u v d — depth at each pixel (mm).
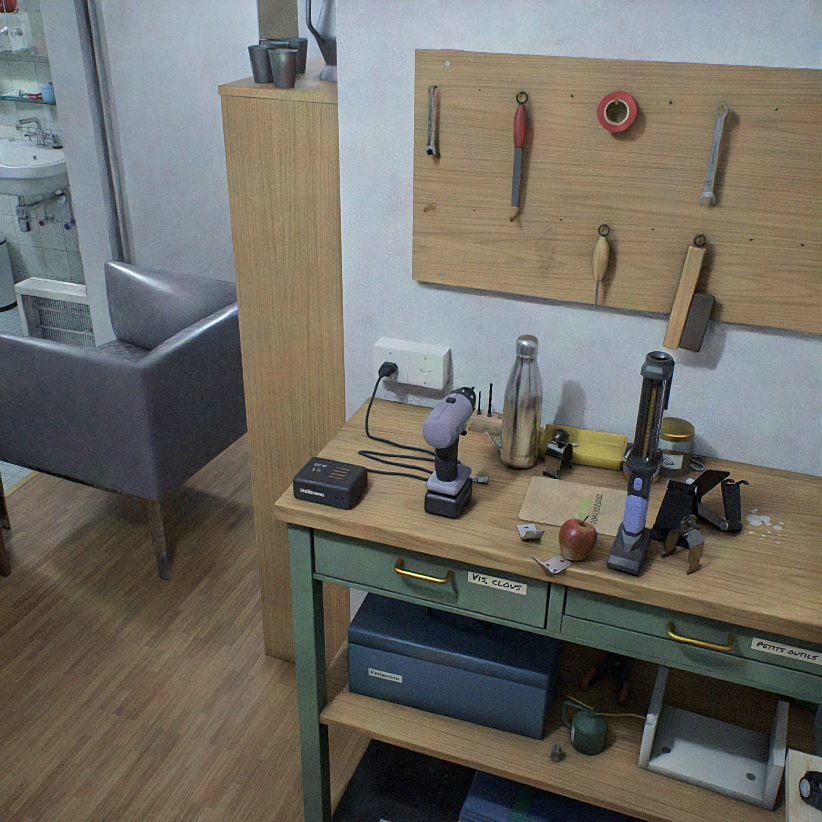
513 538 1516
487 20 1565
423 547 1528
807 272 1537
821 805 1193
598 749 1747
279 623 2470
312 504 1598
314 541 1633
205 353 2737
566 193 1617
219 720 2338
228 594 2773
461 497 1559
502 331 1805
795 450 1706
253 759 2231
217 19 3688
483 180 1659
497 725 1797
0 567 2825
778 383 1663
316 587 1697
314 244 1934
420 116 1648
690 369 1708
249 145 1886
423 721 1819
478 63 1573
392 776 2161
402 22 1615
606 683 1916
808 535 1533
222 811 2101
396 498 1617
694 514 1547
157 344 3142
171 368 2603
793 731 1810
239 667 2503
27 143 4398
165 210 3656
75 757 2233
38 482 3314
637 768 1725
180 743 2272
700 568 1451
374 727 1805
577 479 1679
